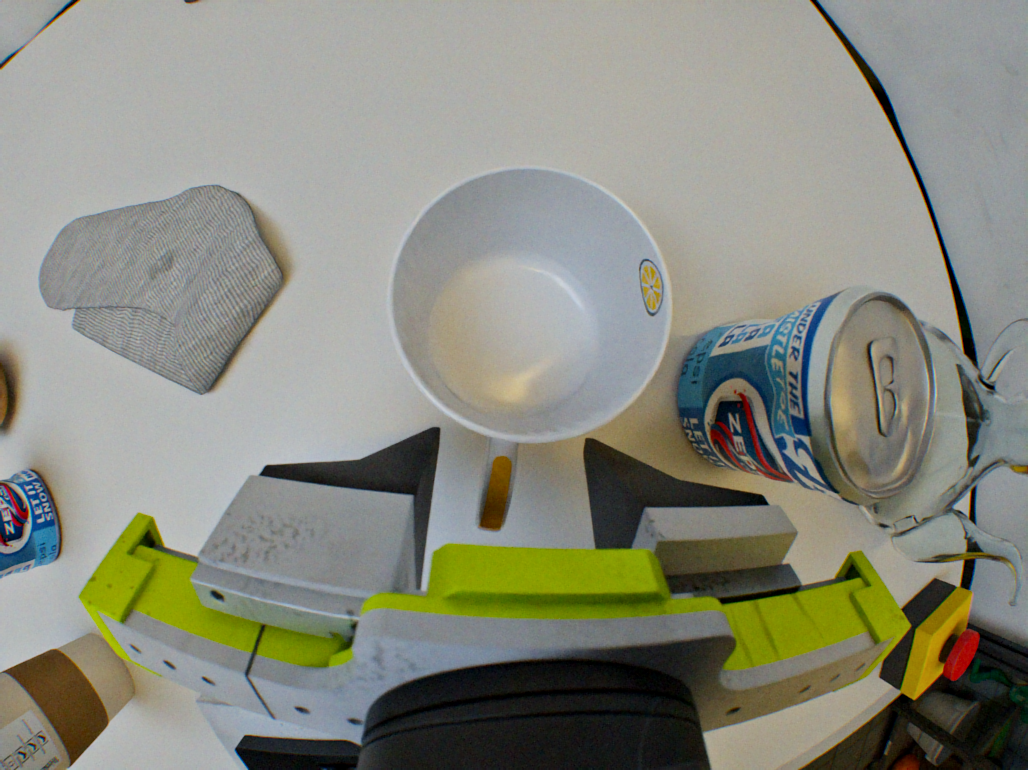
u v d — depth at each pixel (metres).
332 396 0.210
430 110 0.215
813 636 0.072
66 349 0.203
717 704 0.064
